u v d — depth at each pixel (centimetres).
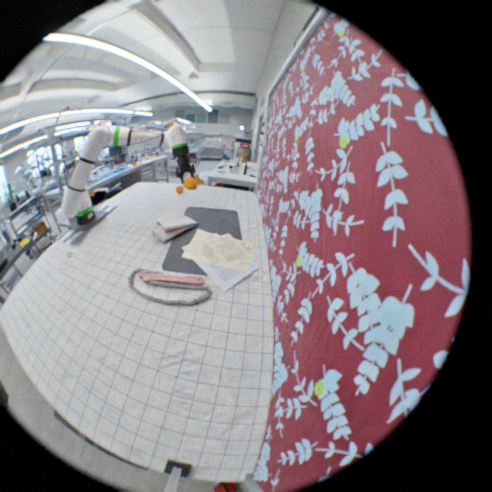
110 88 269.9
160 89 381.4
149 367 31.0
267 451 8.9
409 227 6.1
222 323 44.1
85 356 27.9
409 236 6.1
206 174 264.4
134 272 55.9
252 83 306.4
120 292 49.4
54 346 25.4
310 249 31.3
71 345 28.8
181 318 44.6
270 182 82.4
